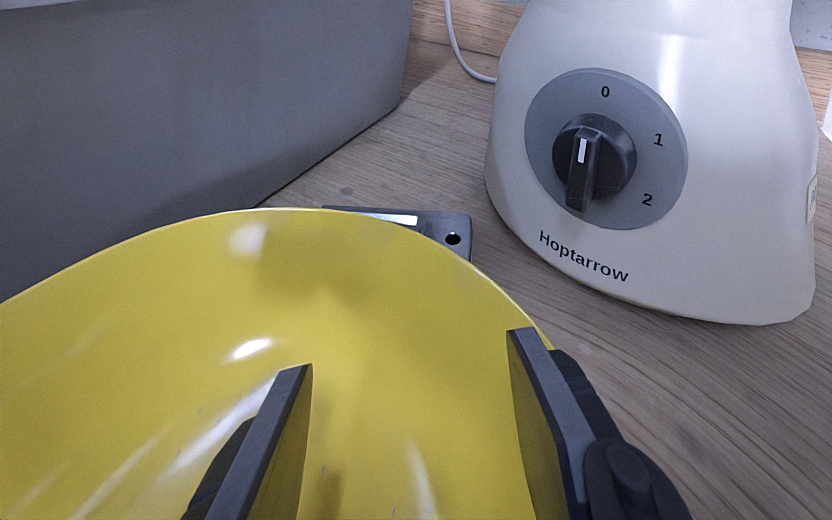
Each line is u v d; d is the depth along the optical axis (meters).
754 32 0.191
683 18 0.189
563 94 0.203
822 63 0.398
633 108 0.186
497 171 0.251
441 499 0.131
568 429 0.075
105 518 0.140
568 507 0.072
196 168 0.217
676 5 0.189
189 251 0.152
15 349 0.134
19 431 0.137
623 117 0.189
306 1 0.260
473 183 0.296
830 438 0.186
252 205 0.258
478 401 0.131
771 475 0.171
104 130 0.174
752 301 0.193
